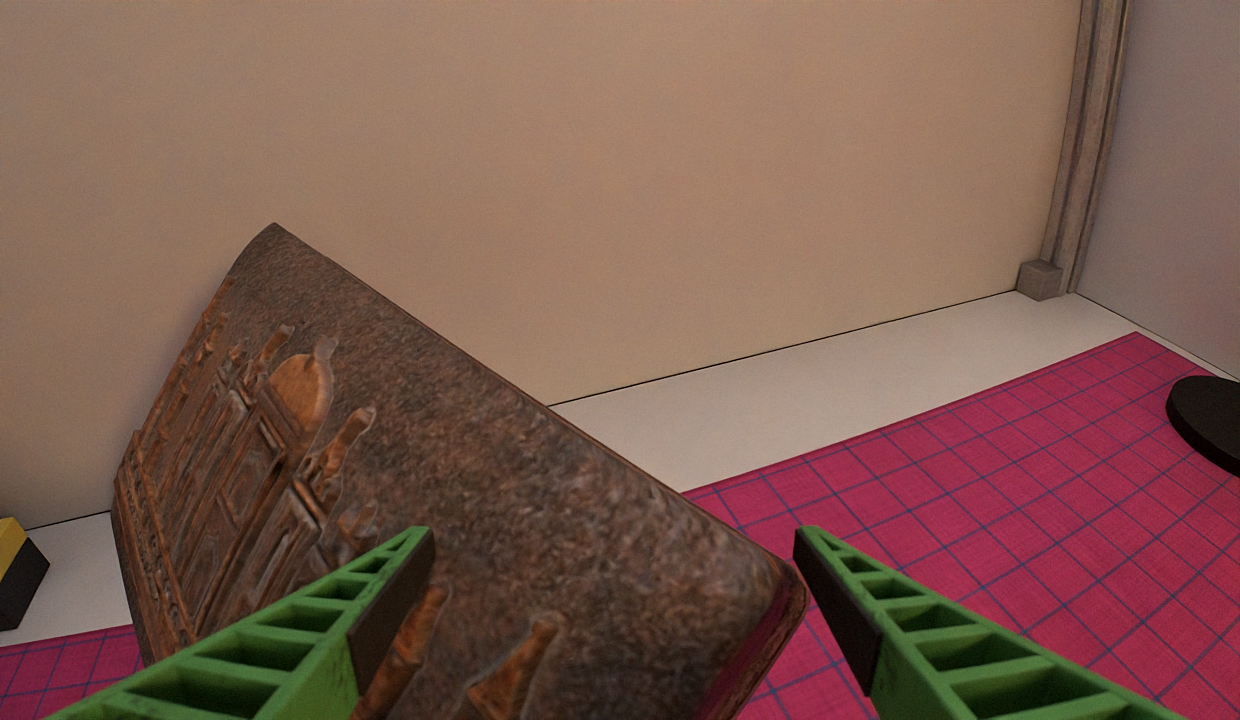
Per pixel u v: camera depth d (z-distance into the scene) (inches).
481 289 16.76
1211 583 10.03
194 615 6.47
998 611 10.89
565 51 14.17
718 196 17.54
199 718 2.20
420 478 5.43
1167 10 15.40
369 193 14.46
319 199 14.10
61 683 10.44
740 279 19.26
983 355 19.63
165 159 12.23
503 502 4.97
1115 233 20.65
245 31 11.51
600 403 19.27
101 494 15.71
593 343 18.77
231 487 6.92
